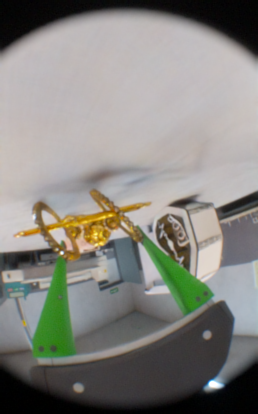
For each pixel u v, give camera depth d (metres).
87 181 0.116
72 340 0.054
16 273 0.668
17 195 0.099
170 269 0.096
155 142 0.084
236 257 1.453
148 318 2.882
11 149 0.053
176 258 0.289
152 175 0.135
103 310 2.985
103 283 5.457
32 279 0.669
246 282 1.245
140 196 0.192
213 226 0.223
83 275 1.177
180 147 0.094
